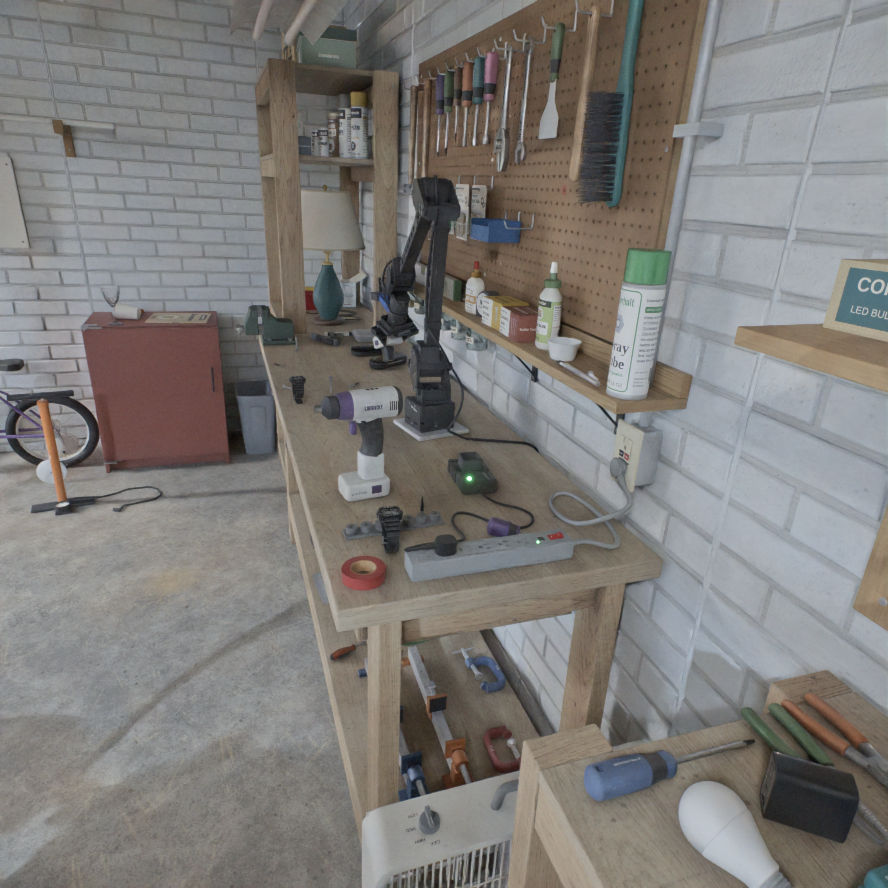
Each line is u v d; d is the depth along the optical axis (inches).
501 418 69.60
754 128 34.41
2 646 83.58
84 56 118.63
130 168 126.92
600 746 26.93
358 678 67.03
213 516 116.95
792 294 33.09
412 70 89.70
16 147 120.39
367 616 37.14
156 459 135.28
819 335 21.29
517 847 28.64
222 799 64.46
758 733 27.81
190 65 123.94
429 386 63.96
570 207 50.65
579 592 45.14
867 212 28.89
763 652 36.71
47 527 111.09
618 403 39.12
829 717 28.75
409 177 85.41
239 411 140.67
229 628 88.34
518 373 64.52
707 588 40.85
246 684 78.83
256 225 137.63
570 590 41.50
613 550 43.93
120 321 126.23
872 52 28.27
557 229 52.85
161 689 77.60
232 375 147.66
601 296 47.47
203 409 132.11
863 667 30.90
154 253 133.58
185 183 130.72
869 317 21.16
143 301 136.41
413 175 85.33
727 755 26.87
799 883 22.15
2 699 75.46
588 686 48.16
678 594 43.38
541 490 52.20
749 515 37.02
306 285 145.43
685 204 39.73
